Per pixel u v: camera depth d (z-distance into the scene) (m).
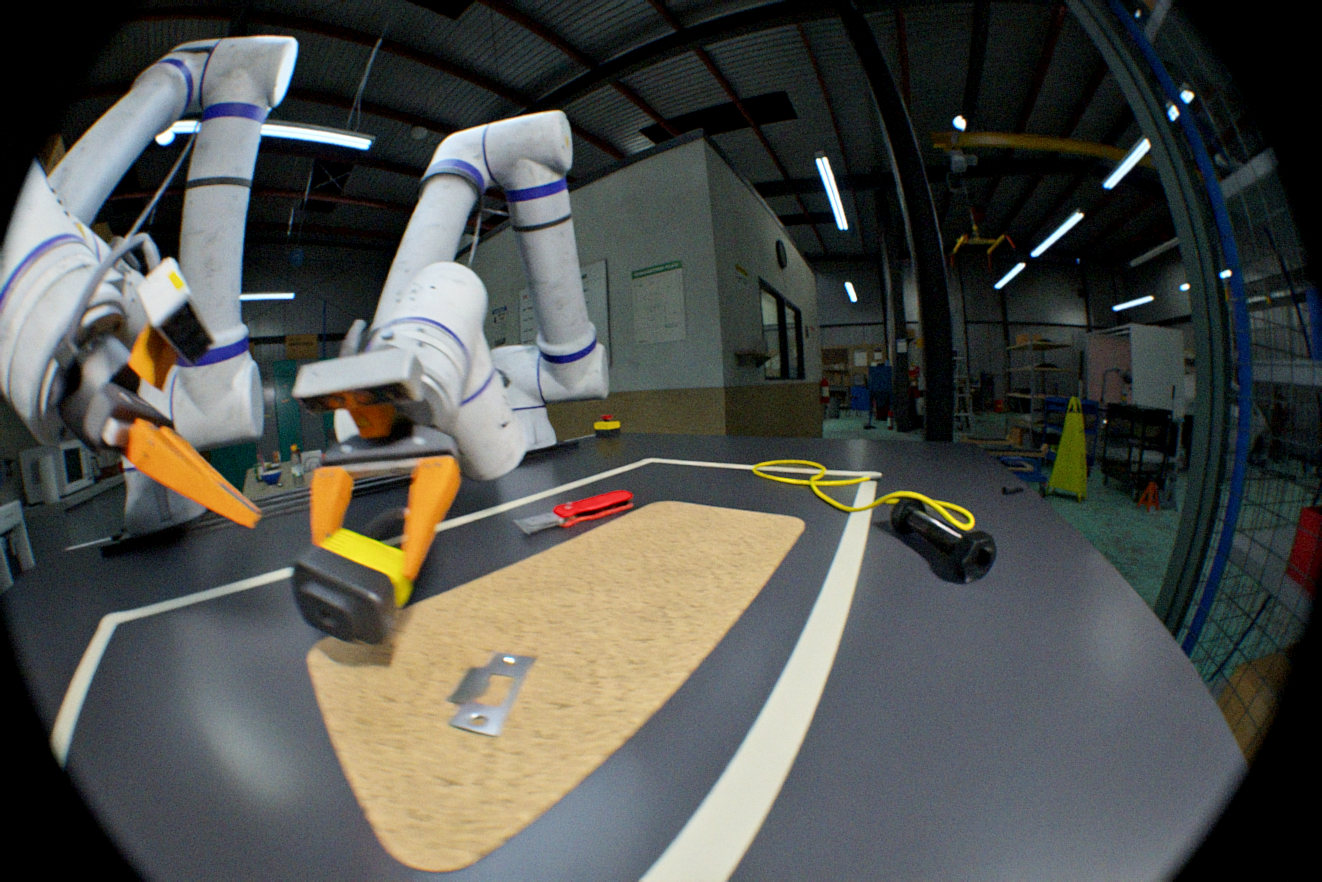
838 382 13.290
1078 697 0.087
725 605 0.273
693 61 3.926
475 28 2.769
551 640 0.236
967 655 0.163
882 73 2.194
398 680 0.173
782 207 9.333
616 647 0.229
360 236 7.147
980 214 6.441
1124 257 5.353
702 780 0.125
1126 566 1.003
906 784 0.096
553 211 0.662
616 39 3.430
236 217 0.289
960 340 2.405
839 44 3.012
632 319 2.934
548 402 1.034
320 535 0.176
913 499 0.356
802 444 0.989
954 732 0.113
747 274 3.039
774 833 0.091
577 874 0.076
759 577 0.312
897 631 0.208
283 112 2.584
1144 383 1.924
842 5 2.078
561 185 0.643
